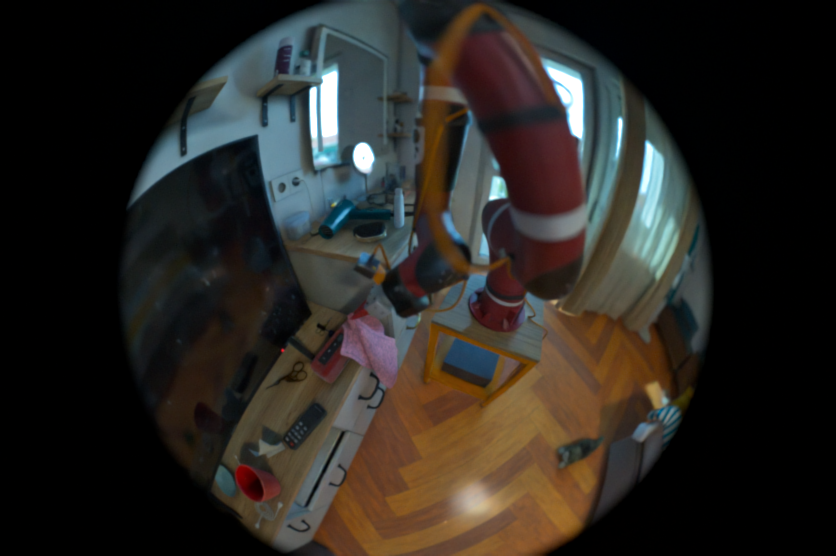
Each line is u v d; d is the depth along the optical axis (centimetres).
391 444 70.1
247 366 32.1
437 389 93.8
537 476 46.3
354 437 54.9
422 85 18.7
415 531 30.5
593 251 91.1
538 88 6.5
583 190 12.5
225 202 20.9
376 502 44.1
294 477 22.7
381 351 57.5
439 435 74.0
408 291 35.9
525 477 48.1
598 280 99.4
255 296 34.4
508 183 16.5
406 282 35.2
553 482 39.3
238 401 27.2
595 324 119.3
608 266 89.8
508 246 29.9
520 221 19.3
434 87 5.3
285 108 33.7
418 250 34.8
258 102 22.7
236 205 23.8
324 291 69.0
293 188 55.4
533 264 22.6
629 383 67.0
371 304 39.4
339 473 43.8
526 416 76.2
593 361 93.3
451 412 83.4
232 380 26.7
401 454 66.2
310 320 63.0
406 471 59.1
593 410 65.5
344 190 86.2
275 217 52.9
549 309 136.1
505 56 5.0
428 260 32.2
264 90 19.1
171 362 10.2
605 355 94.2
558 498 28.5
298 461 26.9
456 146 26.6
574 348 105.2
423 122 23.4
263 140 34.1
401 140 118.3
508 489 45.0
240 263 28.8
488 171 121.5
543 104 7.4
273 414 35.4
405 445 70.0
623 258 87.8
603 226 76.8
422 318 131.4
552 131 9.0
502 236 31.5
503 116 10.0
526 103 8.0
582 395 76.5
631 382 66.6
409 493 49.4
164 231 8.6
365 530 28.6
